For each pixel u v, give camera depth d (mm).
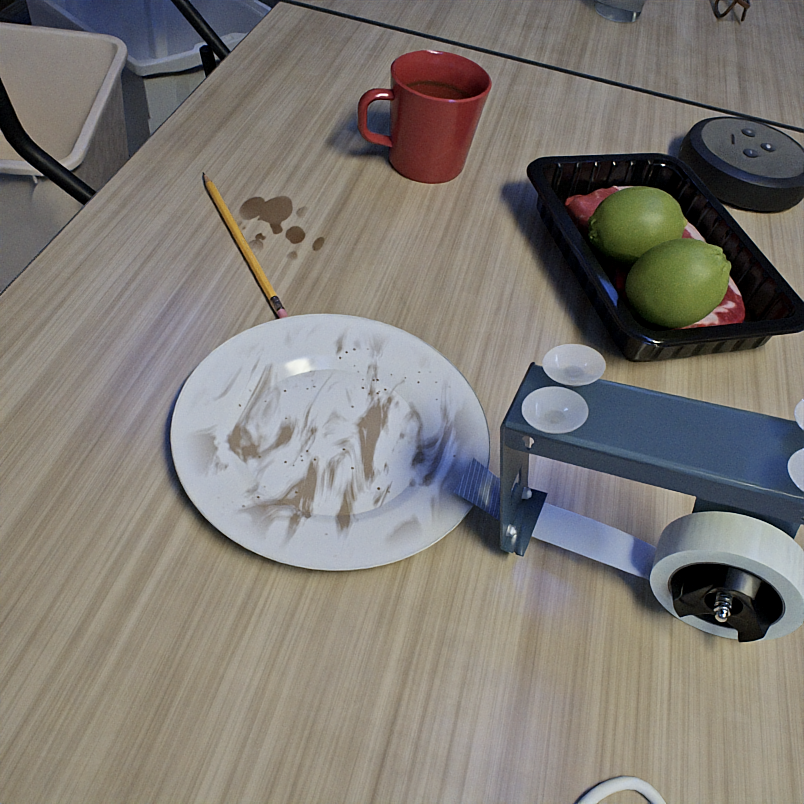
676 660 424
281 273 590
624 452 349
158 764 358
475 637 418
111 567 418
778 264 681
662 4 1041
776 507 330
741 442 346
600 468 361
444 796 364
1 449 457
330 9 901
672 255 523
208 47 1231
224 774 358
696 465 339
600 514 481
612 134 794
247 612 411
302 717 379
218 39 1204
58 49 1283
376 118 756
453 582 438
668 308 528
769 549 387
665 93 870
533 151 753
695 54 949
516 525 451
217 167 669
